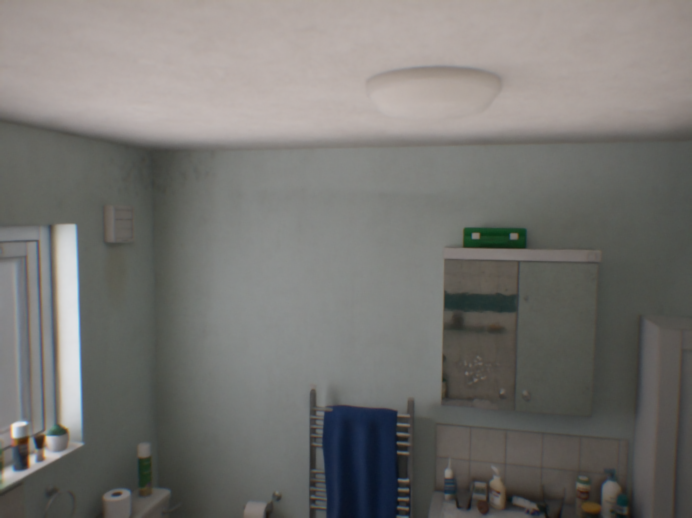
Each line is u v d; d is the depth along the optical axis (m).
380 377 2.714
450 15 0.933
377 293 2.688
